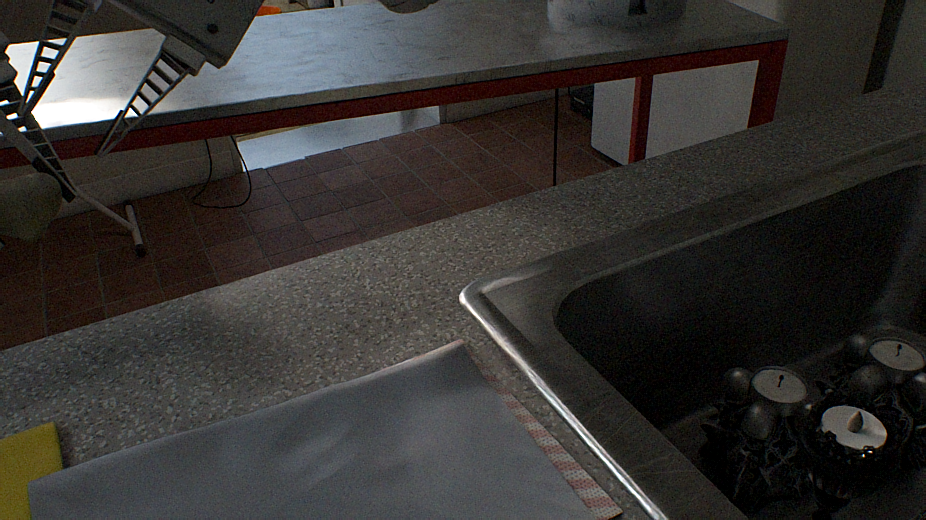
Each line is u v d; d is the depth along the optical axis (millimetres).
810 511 539
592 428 385
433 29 1032
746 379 540
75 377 443
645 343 560
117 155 2520
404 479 362
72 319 2026
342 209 2484
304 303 497
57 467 377
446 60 915
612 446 374
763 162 642
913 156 634
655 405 598
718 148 670
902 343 562
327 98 851
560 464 368
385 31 1034
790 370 539
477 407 401
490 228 568
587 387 413
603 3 996
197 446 379
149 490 359
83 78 920
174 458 372
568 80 923
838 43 1961
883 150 644
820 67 1973
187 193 2633
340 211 2476
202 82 887
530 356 435
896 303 693
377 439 385
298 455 378
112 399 426
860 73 2065
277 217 2458
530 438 381
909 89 769
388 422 394
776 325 632
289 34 1043
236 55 971
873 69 2161
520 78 904
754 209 570
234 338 468
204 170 2673
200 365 448
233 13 475
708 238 544
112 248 2337
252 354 454
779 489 547
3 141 781
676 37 953
